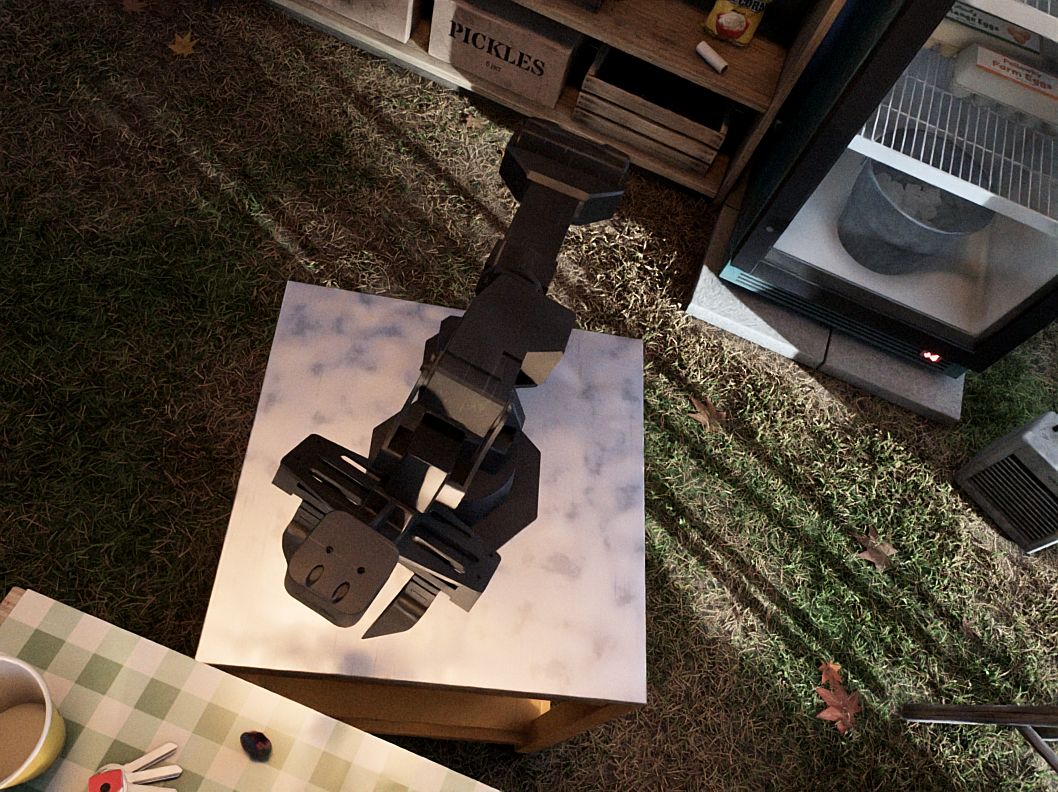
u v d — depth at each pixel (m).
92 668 0.685
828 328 1.978
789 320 1.964
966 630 1.725
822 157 1.548
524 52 1.984
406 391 1.031
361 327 1.060
